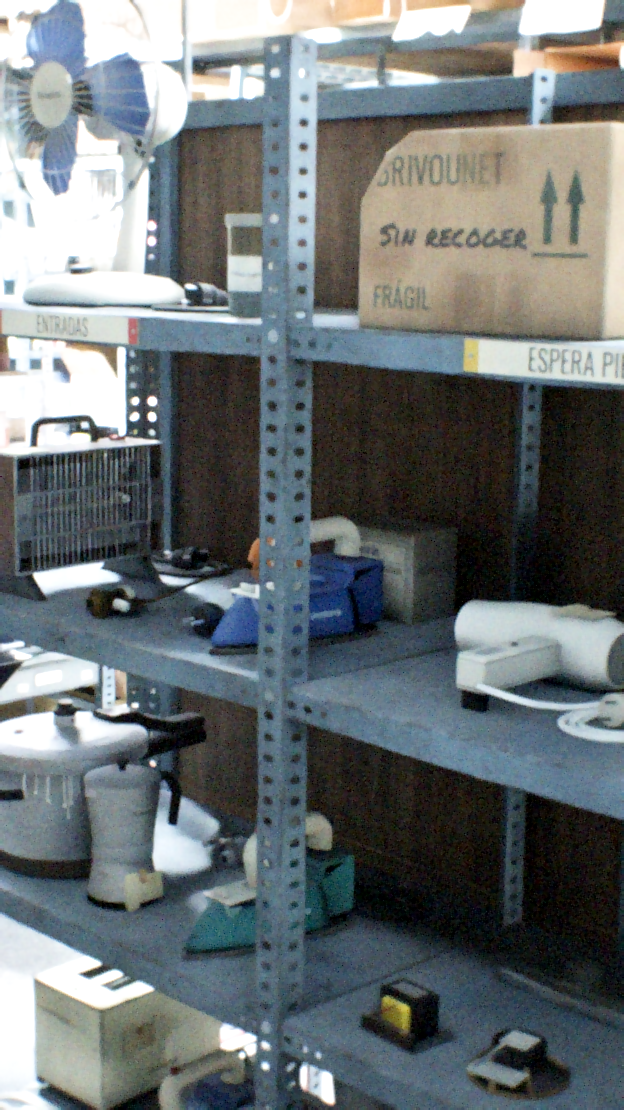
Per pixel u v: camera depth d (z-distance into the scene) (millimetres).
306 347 1800
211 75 7039
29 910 2311
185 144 2628
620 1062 1877
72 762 2345
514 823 2258
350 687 1891
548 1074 1825
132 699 2783
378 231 1751
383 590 2235
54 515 2437
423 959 2138
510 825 2223
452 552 2247
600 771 1602
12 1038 3855
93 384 6623
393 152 1738
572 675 1869
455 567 2255
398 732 1770
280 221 1803
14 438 5715
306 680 1913
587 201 1583
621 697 1733
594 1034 1943
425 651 2064
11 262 7879
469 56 6212
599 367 1529
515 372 1598
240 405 2608
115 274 2302
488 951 2166
